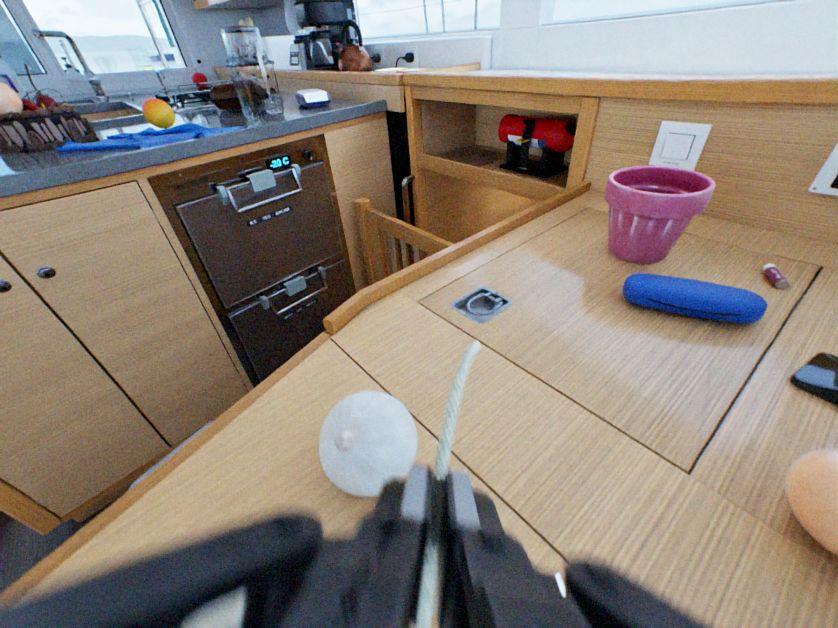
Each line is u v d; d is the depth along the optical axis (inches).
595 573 2.50
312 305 54.03
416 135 50.32
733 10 31.60
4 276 30.39
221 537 2.44
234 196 40.29
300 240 48.46
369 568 2.00
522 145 43.67
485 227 69.48
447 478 4.13
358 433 11.66
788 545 11.28
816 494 10.47
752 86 23.95
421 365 18.11
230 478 14.00
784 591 10.44
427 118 50.29
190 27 87.90
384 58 68.04
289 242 47.38
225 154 38.49
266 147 41.25
